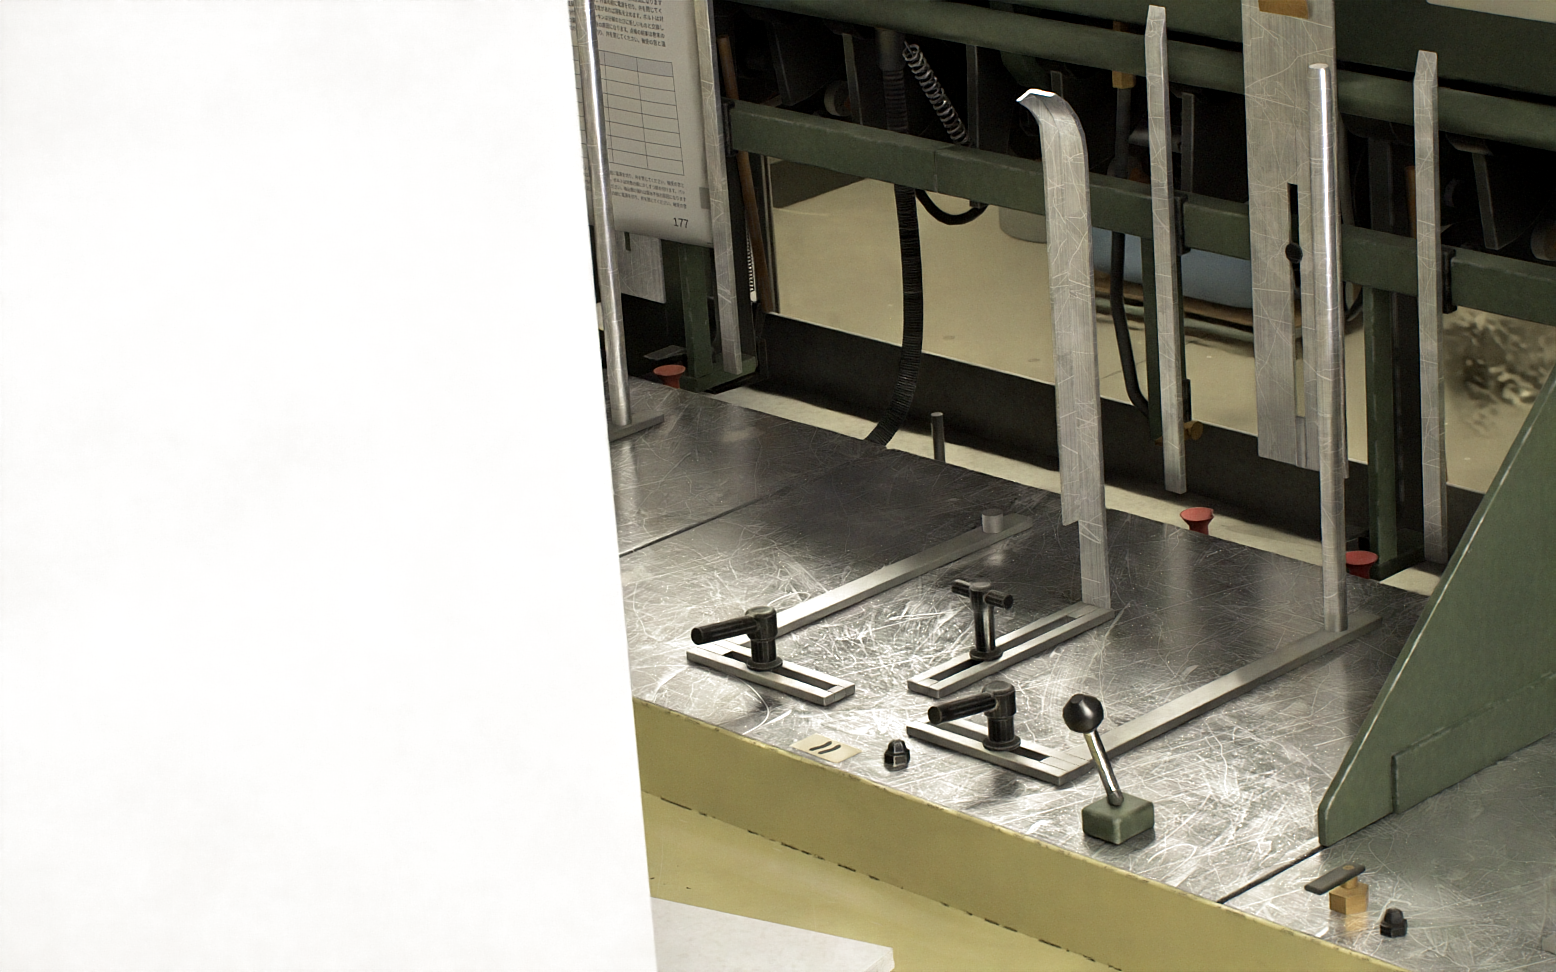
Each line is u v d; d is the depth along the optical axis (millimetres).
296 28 1596
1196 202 2813
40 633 1571
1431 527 2725
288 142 1604
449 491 1693
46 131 1529
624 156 3197
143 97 1555
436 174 1656
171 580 1608
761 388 3654
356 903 1703
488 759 1736
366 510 1666
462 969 1750
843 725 2558
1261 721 2517
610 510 1754
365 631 1678
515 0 1665
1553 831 2352
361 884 1703
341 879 1695
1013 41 2888
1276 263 2761
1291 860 2344
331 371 1640
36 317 1542
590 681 1766
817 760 2515
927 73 2968
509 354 1700
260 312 1611
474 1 1651
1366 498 3218
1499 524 2401
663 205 3185
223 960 1662
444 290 1670
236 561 1627
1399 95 2663
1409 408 2848
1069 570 2759
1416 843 2351
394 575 1682
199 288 1589
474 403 1693
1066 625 2658
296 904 1682
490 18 1659
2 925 1586
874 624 2700
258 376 1616
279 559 1641
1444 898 2287
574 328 1721
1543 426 2411
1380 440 2760
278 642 1649
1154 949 2345
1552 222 2774
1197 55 2777
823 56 3218
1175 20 2820
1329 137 2511
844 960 2380
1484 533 2393
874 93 3140
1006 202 2932
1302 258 2744
